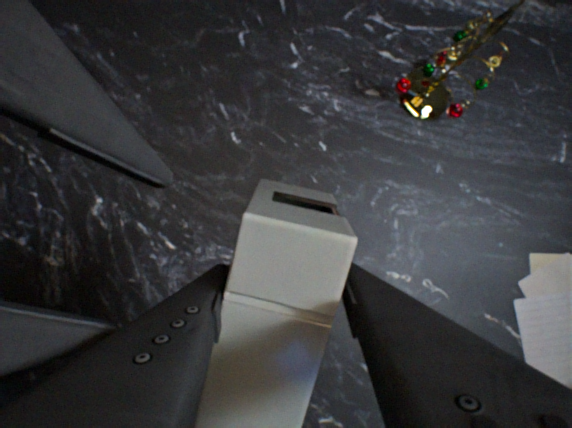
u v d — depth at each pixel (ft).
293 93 1.303
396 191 1.295
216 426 0.469
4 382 1.072
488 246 1.306
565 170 1.385
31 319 0.345
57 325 0.359
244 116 1.270
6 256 1.121
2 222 1.133
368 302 0.405
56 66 0.345
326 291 0.428
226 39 1.303
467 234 1.303
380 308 0.390
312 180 1.266
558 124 1.410
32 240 1.135
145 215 1.185
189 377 0.310
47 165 1.172
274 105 1.289
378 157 1.306
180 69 1.268
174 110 1.245
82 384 0.292
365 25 1.375
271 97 1.292
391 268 1.254
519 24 1.454
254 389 0.457
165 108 1.242
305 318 0.437
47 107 0.342
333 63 1.338
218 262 1.190
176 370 0.308
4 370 0.331
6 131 1.173
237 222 1.216
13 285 1.111
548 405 0.257
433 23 1.410
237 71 1.291
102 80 1.231
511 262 1.307
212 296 0.434
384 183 1.294
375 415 1.179
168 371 0.305
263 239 0.418
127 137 0.394
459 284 1.273
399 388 0.284
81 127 0.363
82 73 0.361
